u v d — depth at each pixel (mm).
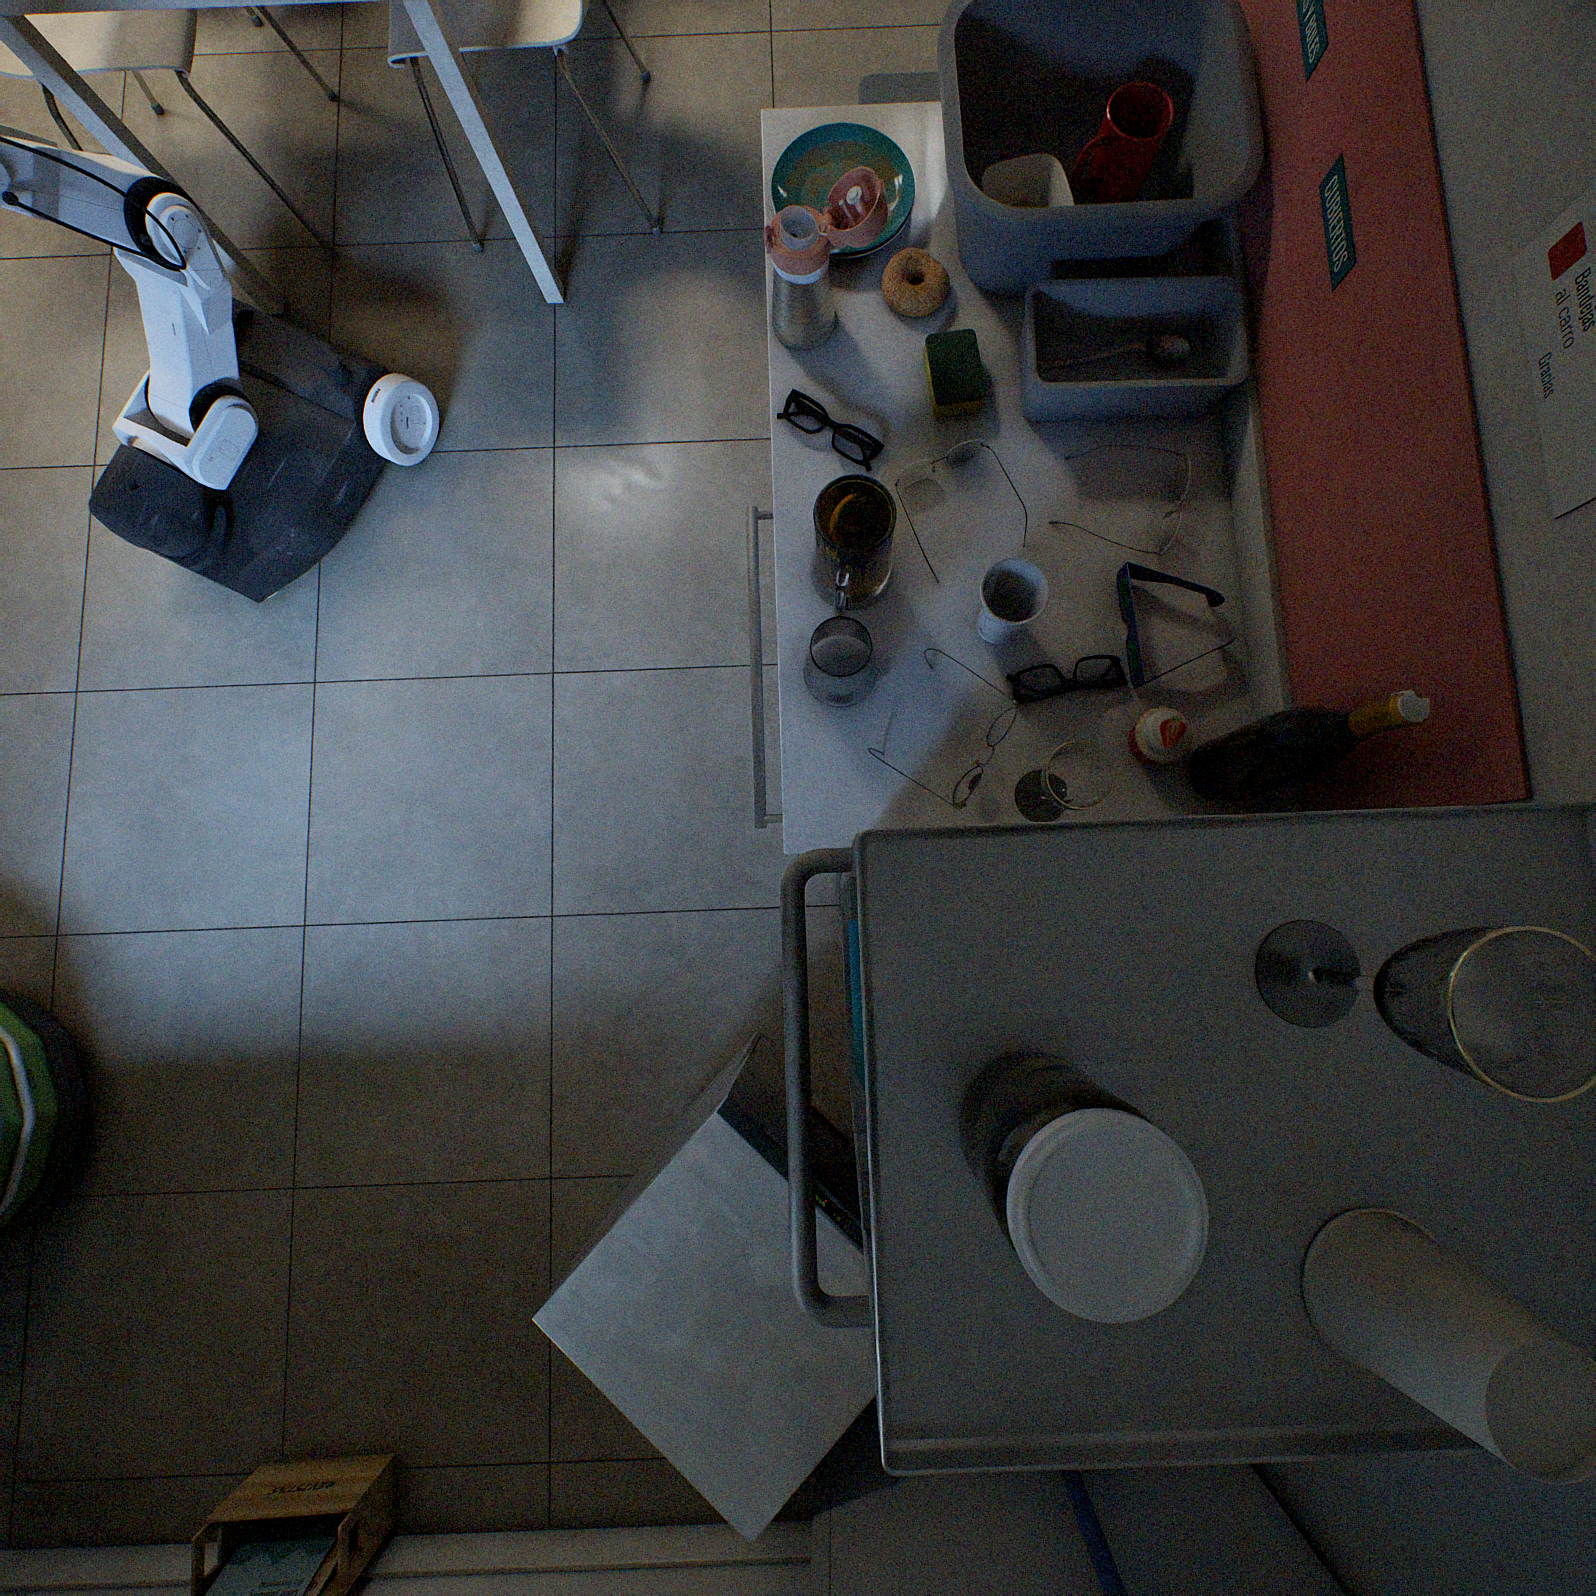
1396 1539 752
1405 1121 449
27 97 2055
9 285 1991
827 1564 871
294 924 1793
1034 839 470
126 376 1958
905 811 909
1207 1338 436
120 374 1959
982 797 910
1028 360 893
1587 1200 443
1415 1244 409
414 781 1831
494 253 1992
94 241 2003
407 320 1972
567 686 1856
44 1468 1660
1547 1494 585
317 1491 1560
